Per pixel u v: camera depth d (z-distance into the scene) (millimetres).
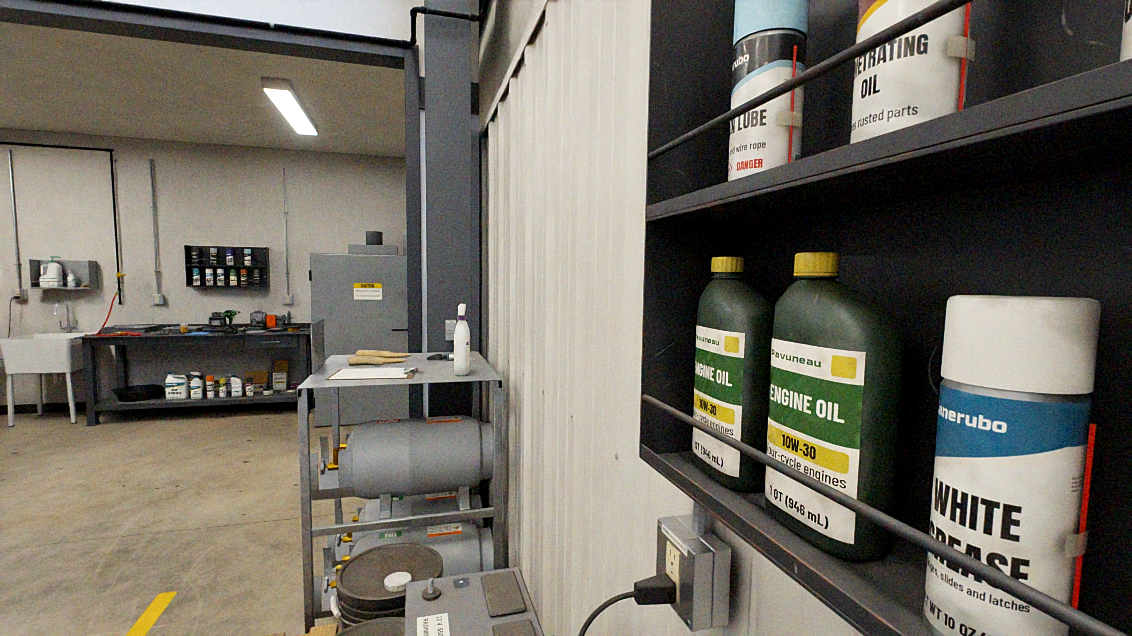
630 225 977
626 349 999
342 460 1955
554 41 1503
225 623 2235
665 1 580
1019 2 341
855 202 432
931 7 267
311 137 5475
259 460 4212
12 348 4963
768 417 461
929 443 404
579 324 1286
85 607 2330
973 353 283
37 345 5014
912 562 388
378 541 2106
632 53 953
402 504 2467
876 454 376
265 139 5579
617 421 1033
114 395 5544
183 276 5825
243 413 5642
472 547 2151
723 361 515
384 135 5363
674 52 588
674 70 589
